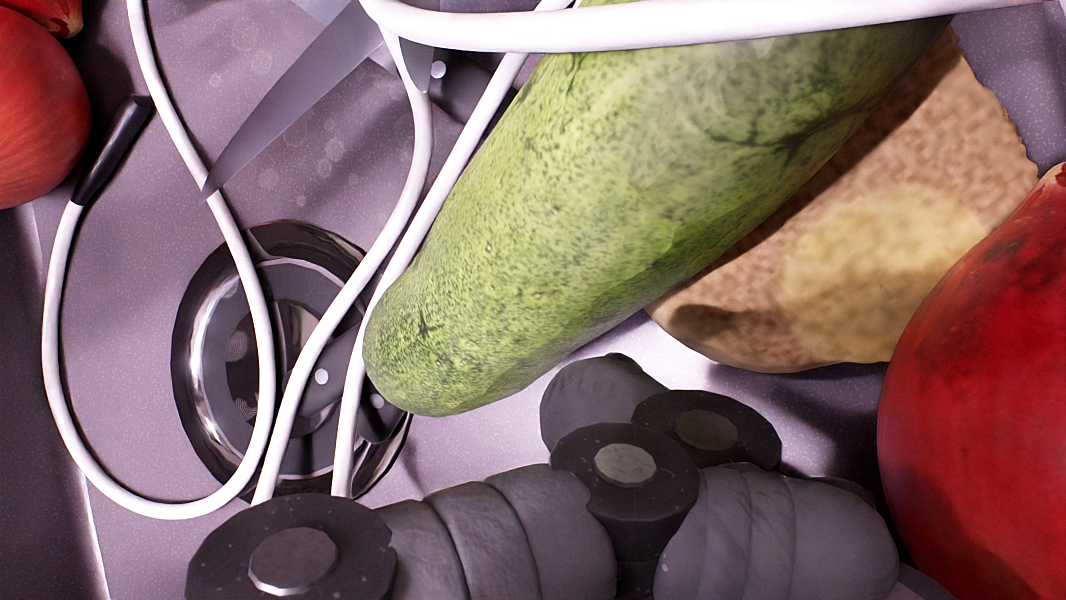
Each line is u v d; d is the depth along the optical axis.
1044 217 0.126
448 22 0.113
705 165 0.100
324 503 0.070
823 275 0.154
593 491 0.076
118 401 0.288
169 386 0.279
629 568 0.075
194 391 0.273
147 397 0.283
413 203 0.233
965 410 0.113
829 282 0.155
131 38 0.280
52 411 0.292
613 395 0.110
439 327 0.148
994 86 0.185
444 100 0.219
